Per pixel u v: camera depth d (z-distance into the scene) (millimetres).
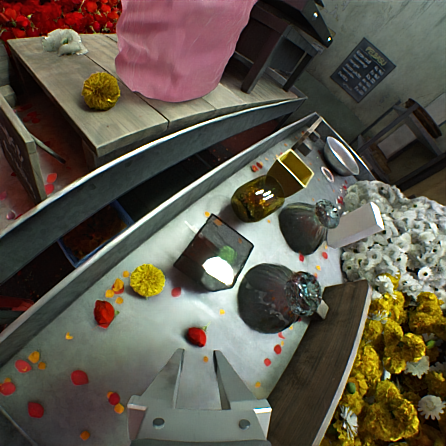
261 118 501
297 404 197
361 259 409
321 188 560
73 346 187
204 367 239
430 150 900
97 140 176
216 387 231
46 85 178
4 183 205
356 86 1724
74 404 155
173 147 291
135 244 262
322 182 581
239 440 57
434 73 1102
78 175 263
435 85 1157
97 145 174
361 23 1242
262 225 391
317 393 191
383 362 215
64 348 181
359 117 1947
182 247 306
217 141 413
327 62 1755
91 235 845
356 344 215
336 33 1461
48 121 276
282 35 262
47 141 258
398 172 1137
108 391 179
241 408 86
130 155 214
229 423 68
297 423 170
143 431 57
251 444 53
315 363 240
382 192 531
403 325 289
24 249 169
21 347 156
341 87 1850
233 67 479
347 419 155
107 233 859
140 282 235
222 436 59
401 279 341
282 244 392
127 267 260
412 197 830
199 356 244
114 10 313
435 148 745
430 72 1122
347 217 414
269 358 278
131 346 217
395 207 513
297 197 482
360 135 1394
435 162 781
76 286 184
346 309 283
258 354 275
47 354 168
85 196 208
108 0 288
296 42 311
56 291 150
